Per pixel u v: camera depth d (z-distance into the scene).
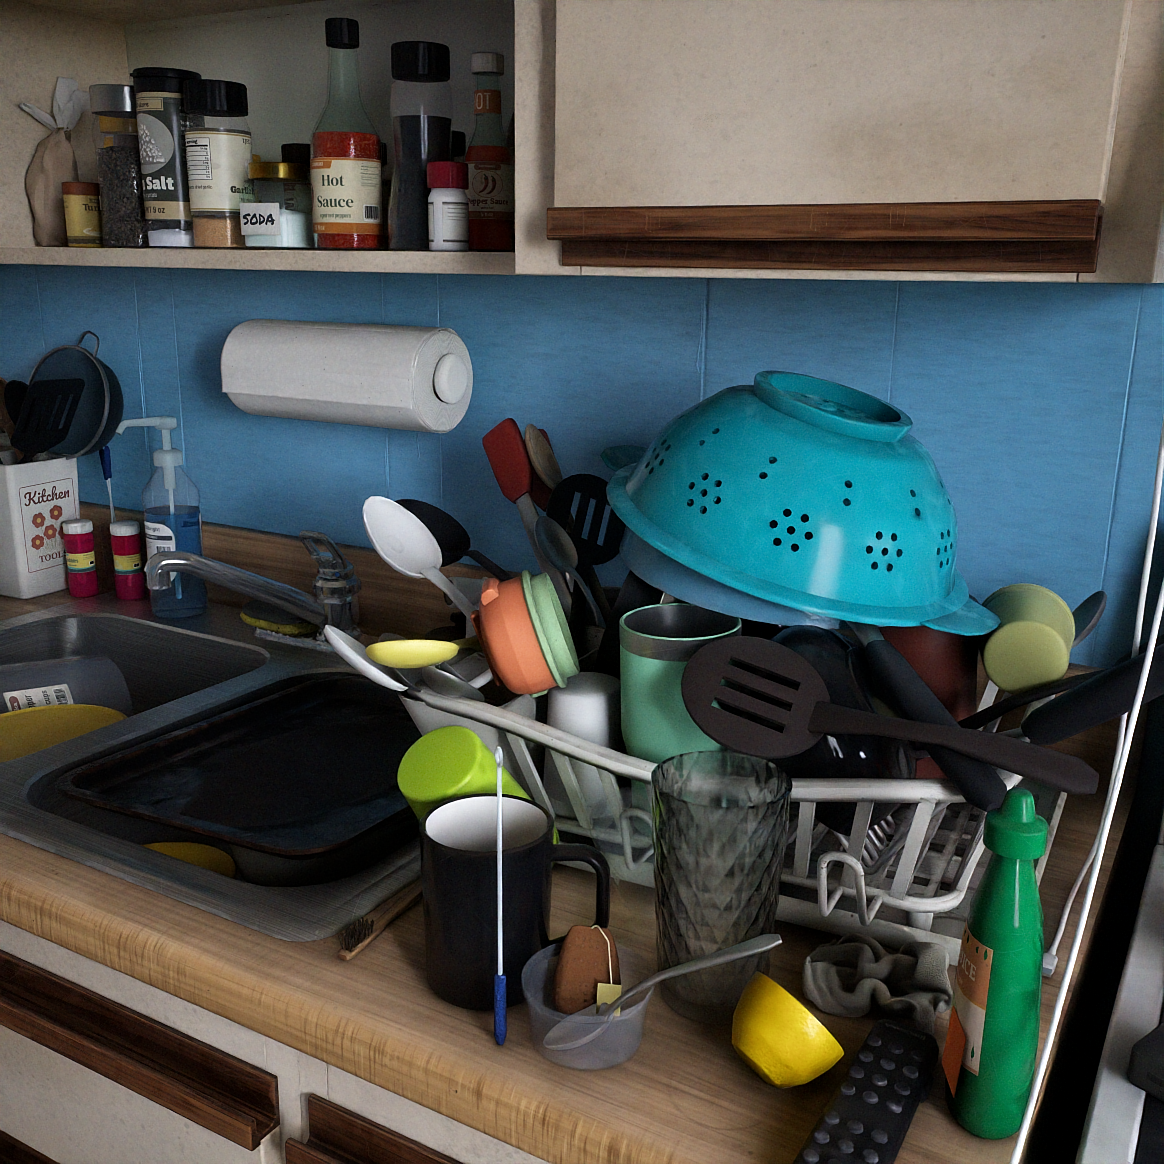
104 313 1.616
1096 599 0.962
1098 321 0.997
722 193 0.803
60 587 1.622
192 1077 0.834
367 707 1.243
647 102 0.816
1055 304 1.011
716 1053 0.686
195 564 1.291
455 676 0.849
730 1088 0.657
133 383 1.617
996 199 0.717
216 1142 0.814
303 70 1.348
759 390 0.878
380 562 1.435
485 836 0.769
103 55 1.453
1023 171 0.706
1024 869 0.595
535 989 0.731
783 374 0.929
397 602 1.435
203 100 1.175
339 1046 0.718
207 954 0.780
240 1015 0.761
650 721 0.818
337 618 1.366
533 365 1.288
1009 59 0.698
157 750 1.090
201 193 1.198
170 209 1.232
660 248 0.848
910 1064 0.652
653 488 0.876
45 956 0.908
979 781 0.691
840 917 0.781
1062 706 0.747
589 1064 0.675
